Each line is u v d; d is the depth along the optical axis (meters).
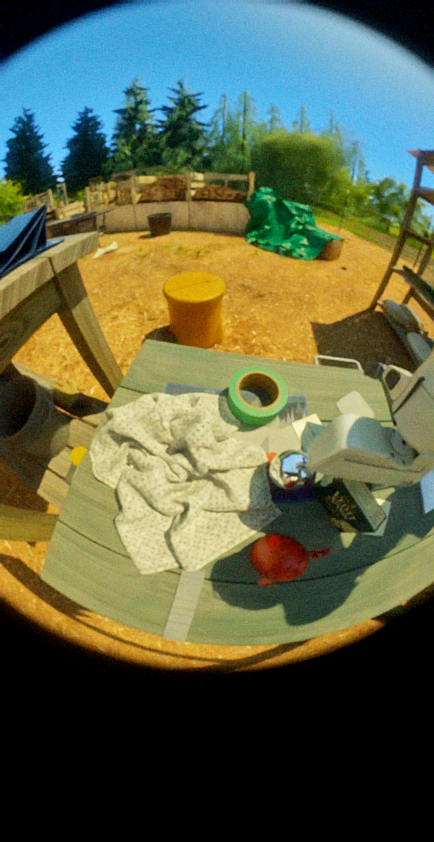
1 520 0.108
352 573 0.096
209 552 0.166
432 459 0.109
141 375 0.417
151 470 0.214
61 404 0.638
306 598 0.082
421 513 0.130
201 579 0.131
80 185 12.963
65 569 0.093
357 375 0.419
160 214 3.402
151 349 0.477
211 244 2.947
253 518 0.209
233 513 0.217
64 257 0.286
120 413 0.275
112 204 4.121
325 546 0.155
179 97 8.790
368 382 0.401
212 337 1.228
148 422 0.292
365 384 0.397
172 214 3.248
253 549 0.163
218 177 3.666
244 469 0.272
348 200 10.240
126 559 0.144
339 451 0.146
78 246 0.313
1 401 0.414
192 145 11.383
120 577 0.115
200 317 1.071
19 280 0.203
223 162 10.923
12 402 0.463
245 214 3.302
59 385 0.703
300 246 2.798
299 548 0.126
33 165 8.820
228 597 0.104
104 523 0.185
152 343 0.492
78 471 0.243
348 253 3.322
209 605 0.092
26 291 0.220
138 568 0.130
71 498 0.202
